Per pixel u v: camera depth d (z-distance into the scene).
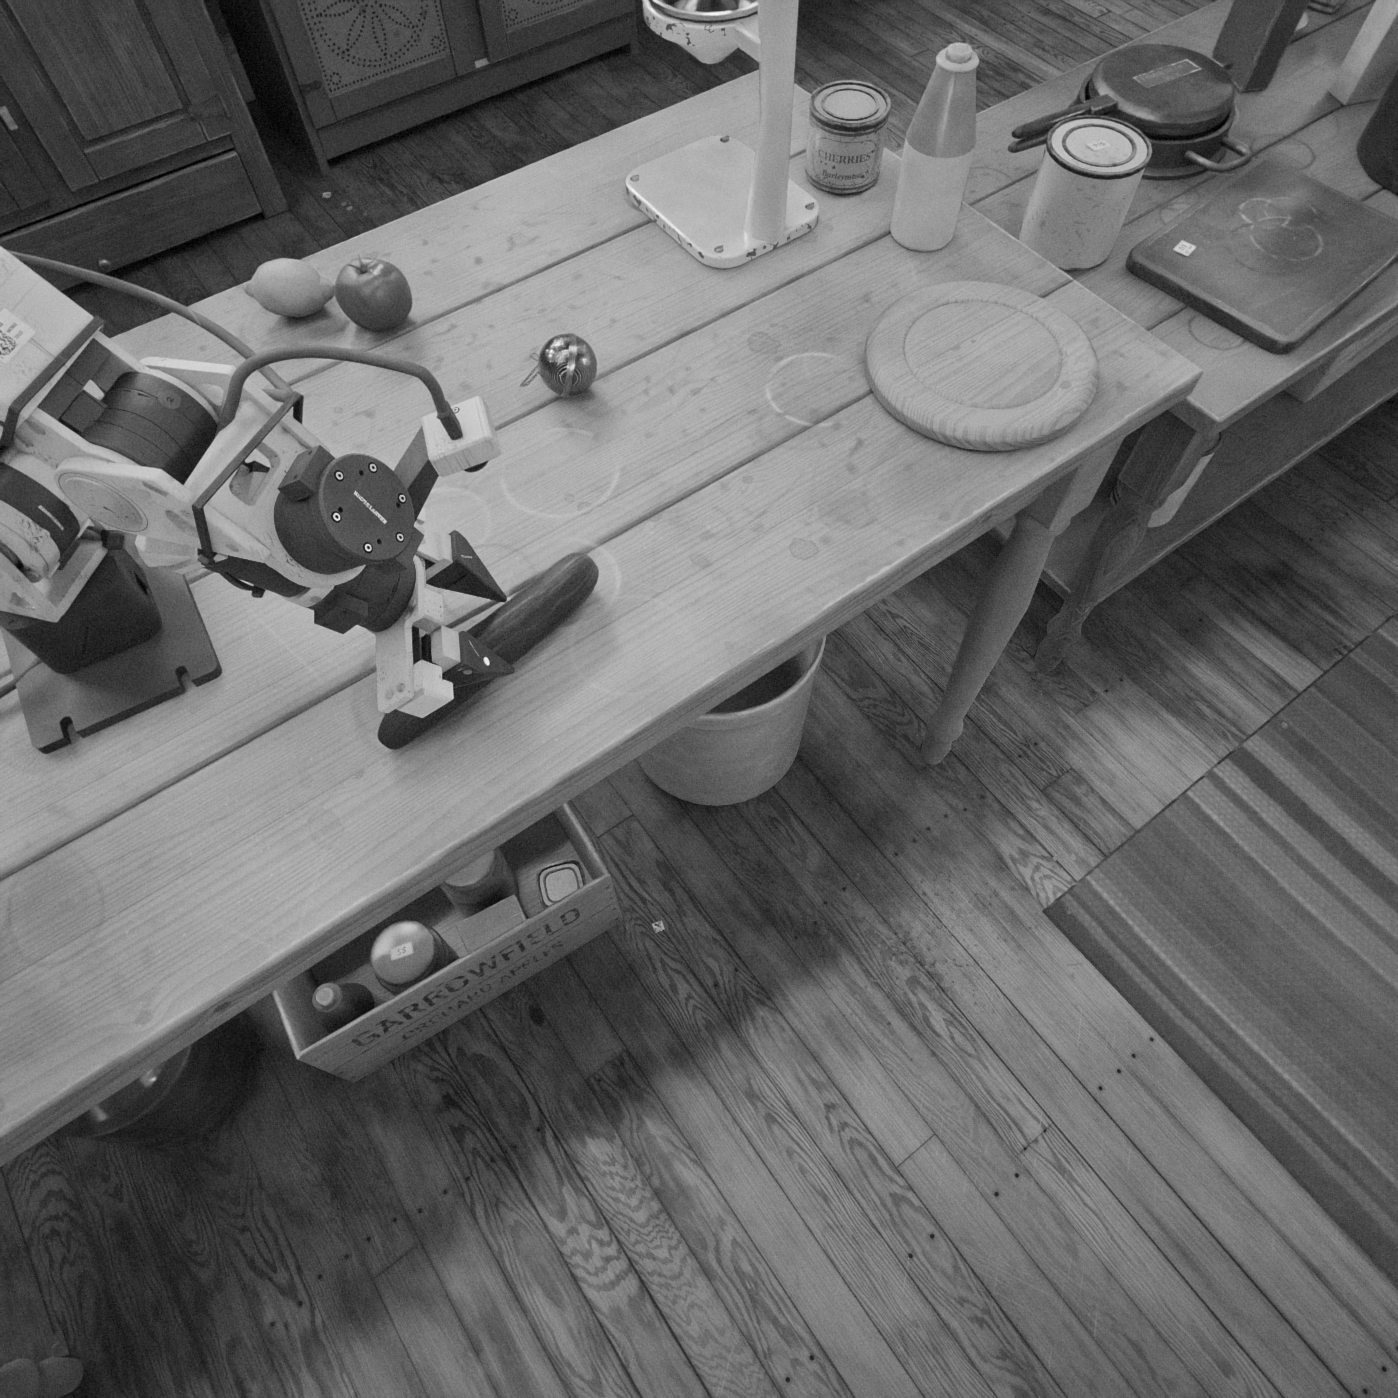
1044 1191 1.207
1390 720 1.529
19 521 0.565
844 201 0.952
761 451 0.786
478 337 0.859
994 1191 1.208
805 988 1.334
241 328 0.867
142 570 0.716
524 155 2.325
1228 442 1.567
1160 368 0.831
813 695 1.568
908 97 2.434
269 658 0.691
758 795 1.480
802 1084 1.272
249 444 0.476
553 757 0.650
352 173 2.295
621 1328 1.140
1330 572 1.681
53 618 0.622
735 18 0.779
